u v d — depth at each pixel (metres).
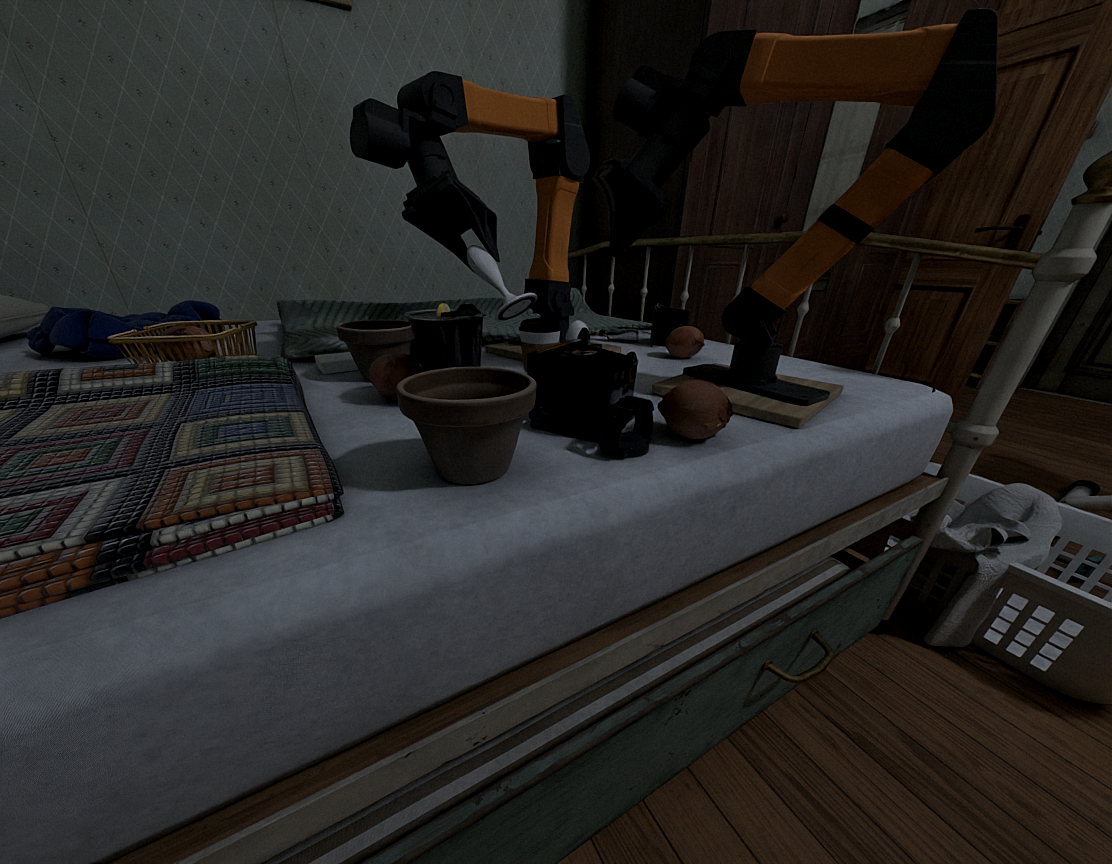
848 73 0.432
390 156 0.529
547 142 0.729
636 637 0.411
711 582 0.490
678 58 1.158
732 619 0.714
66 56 0.959
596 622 0.394
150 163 1.086
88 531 0.263
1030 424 2.093
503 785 0.392
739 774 0.646
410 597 0.275
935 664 0.828
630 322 1.175
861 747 0.684
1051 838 0.579
